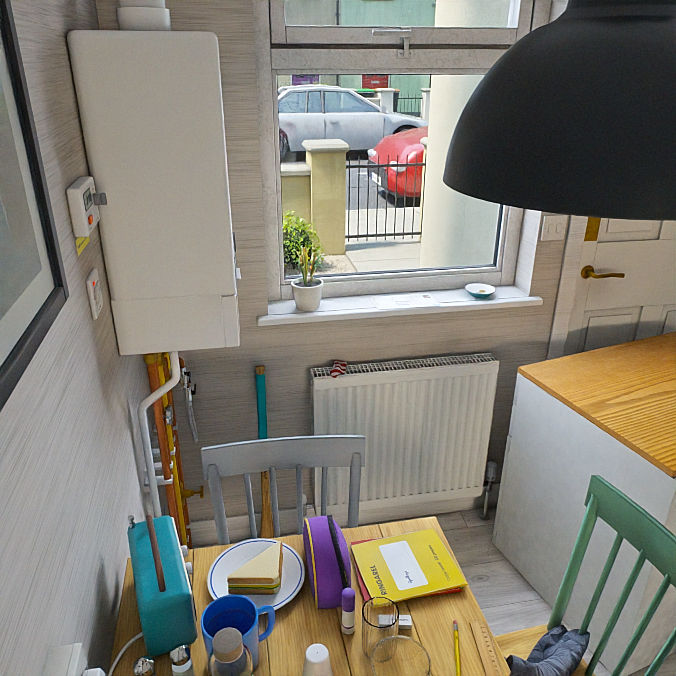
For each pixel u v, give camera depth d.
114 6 1.565
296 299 2.028
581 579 1.911
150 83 1.246
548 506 2.002
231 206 1.836
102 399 1.272
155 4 1.327
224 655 0.855
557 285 2.171
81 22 1.362
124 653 1.090
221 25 1.629
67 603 0.924
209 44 1.237
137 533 1.177
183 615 1.055
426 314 2.120
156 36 1.215
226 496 2.289
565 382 1.929
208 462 1.453
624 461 1.664
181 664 0.993
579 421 1.800
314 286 2.027
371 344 2.129
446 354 2.206
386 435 2.180
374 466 2.229
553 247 2.103
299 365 2.111
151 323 1.465
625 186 0.454
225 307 1.483
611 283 2.302
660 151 0.445
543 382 1.929
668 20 0.471
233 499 2.301
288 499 2.350
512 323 2.203
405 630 1.134
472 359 2.154
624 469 1.669
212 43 1.238
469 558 2.289
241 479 2.269
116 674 1.053
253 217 1.863
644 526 1.236
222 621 1.089
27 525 0.782
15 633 0.716
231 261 1.440
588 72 0.462
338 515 2.413
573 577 1.415
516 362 2.279
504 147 0.498
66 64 1.190
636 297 2.351
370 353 2.144
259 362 2.077
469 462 2.311
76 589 0.977
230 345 1.528
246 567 1.206
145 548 1.141
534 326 2.226
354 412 2.118
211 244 1.411
